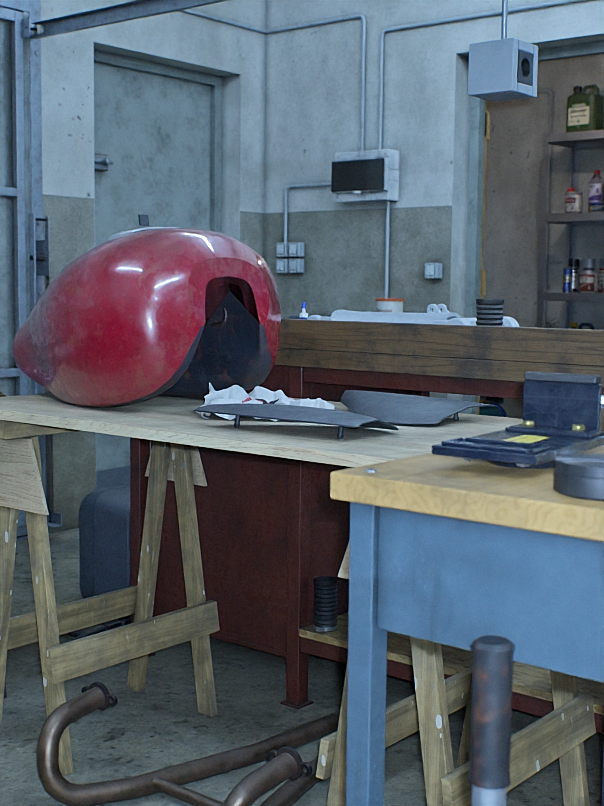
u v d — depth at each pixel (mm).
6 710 2776
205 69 5323
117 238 2336
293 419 1949
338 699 2876
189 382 2567
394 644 2683
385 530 1162
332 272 5394
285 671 3080
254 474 2907
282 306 5602
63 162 4664
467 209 5052
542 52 4778
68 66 4649
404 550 1149
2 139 4425
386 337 2523
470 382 2448
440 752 1805
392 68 5101
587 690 2391
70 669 2420
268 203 5611
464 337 2398
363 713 1185
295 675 2814
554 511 1014
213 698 2761
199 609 2722
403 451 1806
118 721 2715
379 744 1198
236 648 3270
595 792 2362
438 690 1801
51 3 4562
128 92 5109
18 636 2621
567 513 1006
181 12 5109
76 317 2279
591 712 2152
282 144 5529
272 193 5590
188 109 5402
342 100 5286
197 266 2267
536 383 1326
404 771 2453
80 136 4722
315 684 2982
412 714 2128
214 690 2765
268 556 2896
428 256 5052
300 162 5467
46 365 2438
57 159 4640
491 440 1204
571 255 6822
